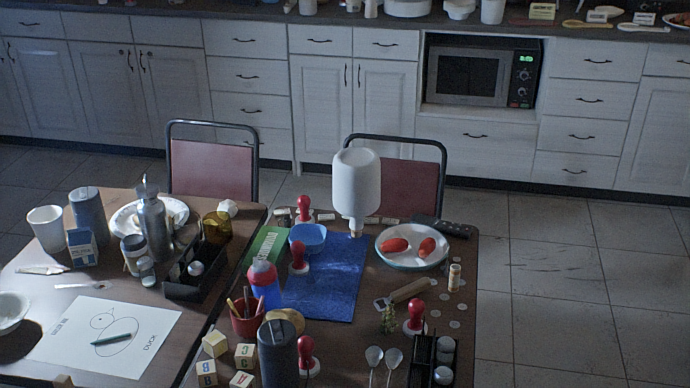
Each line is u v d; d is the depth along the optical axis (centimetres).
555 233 307.5
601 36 278.4
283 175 355.3
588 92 295.7
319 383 136.5
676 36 272.5
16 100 360.8
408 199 214.5
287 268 169.2
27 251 176.3
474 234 181.3
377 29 299.0
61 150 381.9
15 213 325.6
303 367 137.8
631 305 264.6
